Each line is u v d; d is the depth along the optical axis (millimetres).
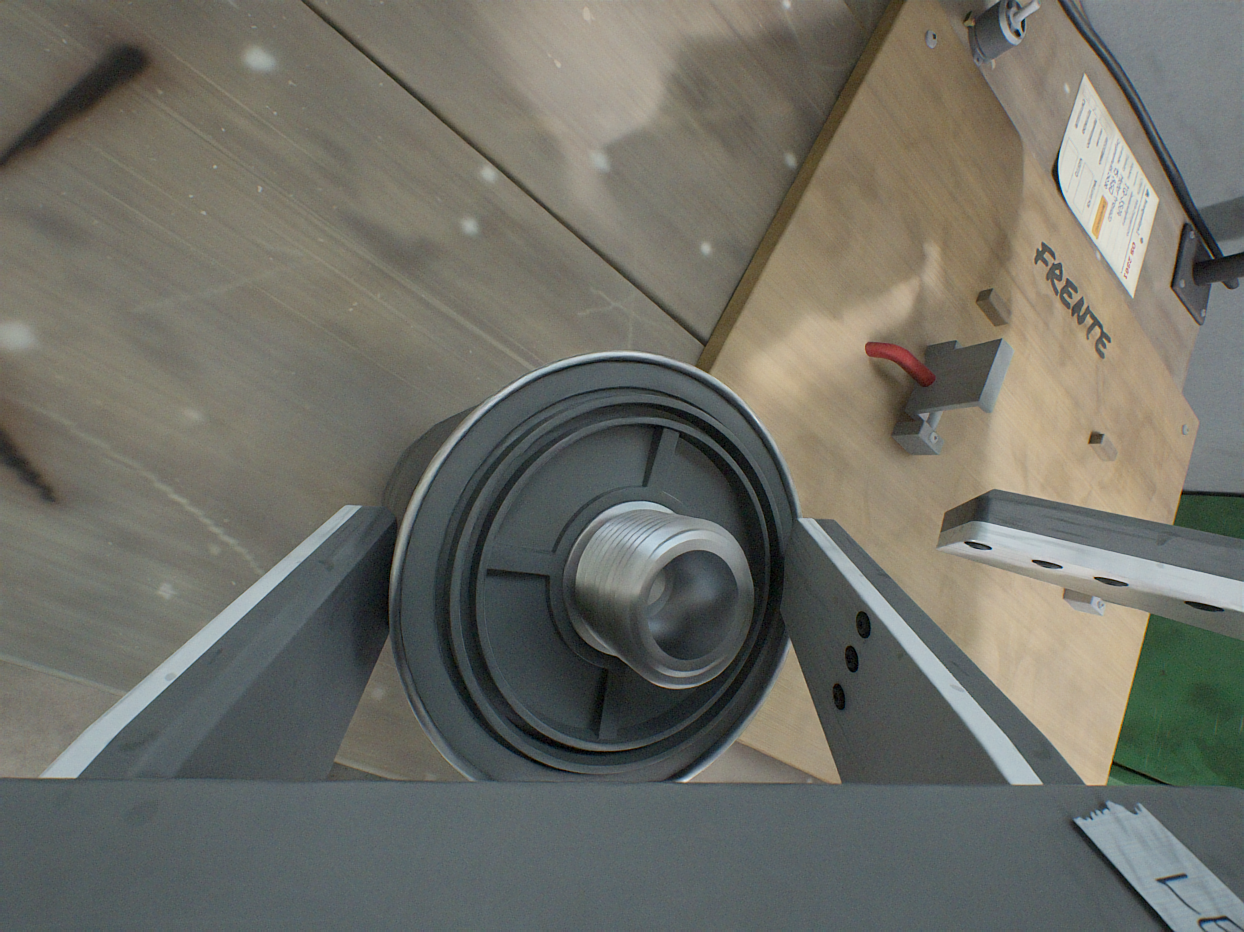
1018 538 76
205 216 160
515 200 203
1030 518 76
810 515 248
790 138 265
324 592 70
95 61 148
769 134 259
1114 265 418
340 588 73
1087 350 365
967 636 304
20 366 142
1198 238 483
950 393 249
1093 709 371
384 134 182
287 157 169
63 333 146
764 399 235
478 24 196
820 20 274
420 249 188
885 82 270
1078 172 392
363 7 179
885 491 272
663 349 233
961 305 300
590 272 217
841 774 76
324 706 70
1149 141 456
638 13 226
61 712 729
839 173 256
